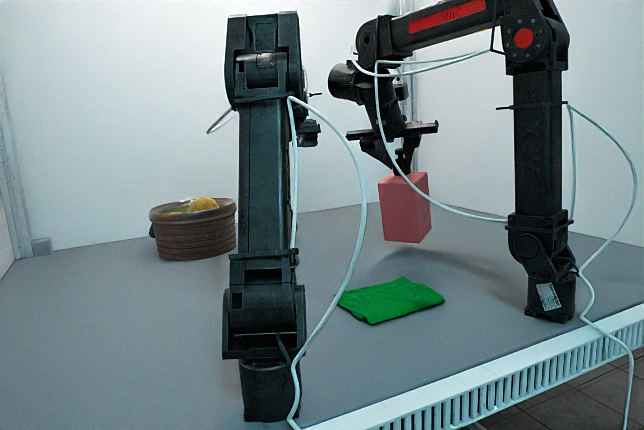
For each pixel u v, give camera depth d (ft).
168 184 4.055
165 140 3.982
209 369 1.790
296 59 1.710
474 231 3.571
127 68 3.757
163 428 1.448
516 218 2.013
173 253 3.257
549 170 1.900
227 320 1.468
